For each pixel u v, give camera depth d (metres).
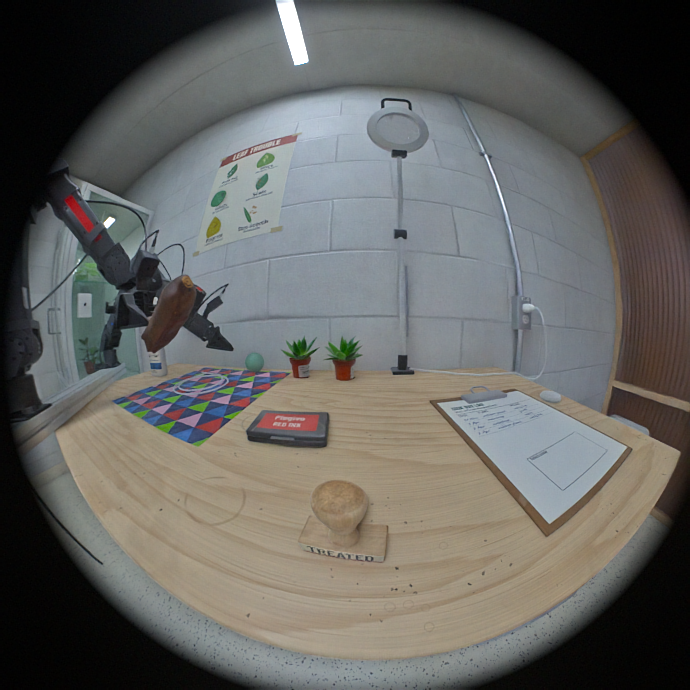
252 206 0.539
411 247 0.555
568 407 0.218
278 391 0.408
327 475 0.169
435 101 0.405
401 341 0.553
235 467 0.156
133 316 0.165
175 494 0.087
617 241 0.425
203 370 0.538
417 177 0.512
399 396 0.388
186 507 0.081
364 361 0.606
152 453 0.121
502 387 0.386
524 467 0.129
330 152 0.501
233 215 0.544
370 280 0.574
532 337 0.574
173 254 0.569
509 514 0.086
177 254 0.569
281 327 0.600
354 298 0.582
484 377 0.477
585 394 0.596
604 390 0.587
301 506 0.124
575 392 0.597
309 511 0.119
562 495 0.073
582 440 0.122
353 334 0.596
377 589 0.051
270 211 0.543
